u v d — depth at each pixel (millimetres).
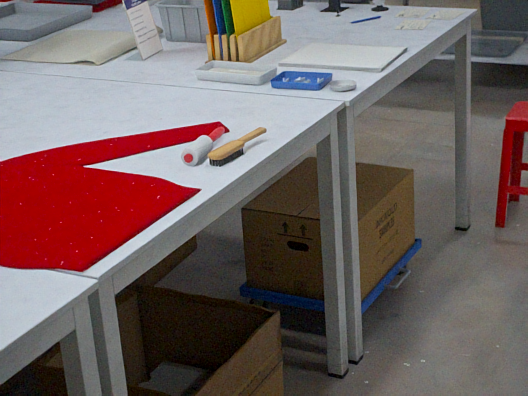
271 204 3673
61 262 2201
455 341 3575
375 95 3342
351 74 3375
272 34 3725
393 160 5201
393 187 3742
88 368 2169
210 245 4431
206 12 3546
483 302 3812
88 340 2158
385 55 3505
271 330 3043
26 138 3007
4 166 2772
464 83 4151
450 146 5326
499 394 3265
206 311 3204
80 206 2478
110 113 3171
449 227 4428
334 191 3176
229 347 3210
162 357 3355
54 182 2637
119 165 2745
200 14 3838
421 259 4169
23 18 4504
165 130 2954
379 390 3333
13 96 3416
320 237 3547
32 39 4110
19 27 4346
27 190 2599
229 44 3565
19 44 4084
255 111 3088
